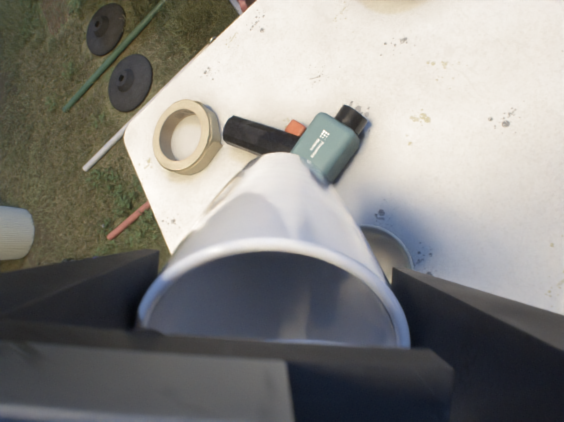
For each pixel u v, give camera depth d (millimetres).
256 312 172
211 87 476
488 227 320
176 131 495
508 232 313
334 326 150
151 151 513
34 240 1826
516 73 322
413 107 360
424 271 340
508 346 60
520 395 56
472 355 71
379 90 377
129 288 91
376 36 384
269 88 436
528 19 321
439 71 352
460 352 75
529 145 312
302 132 382
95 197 1636
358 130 355
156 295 89
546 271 298
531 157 311
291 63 426
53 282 64
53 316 58
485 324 67
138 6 1617
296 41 426
